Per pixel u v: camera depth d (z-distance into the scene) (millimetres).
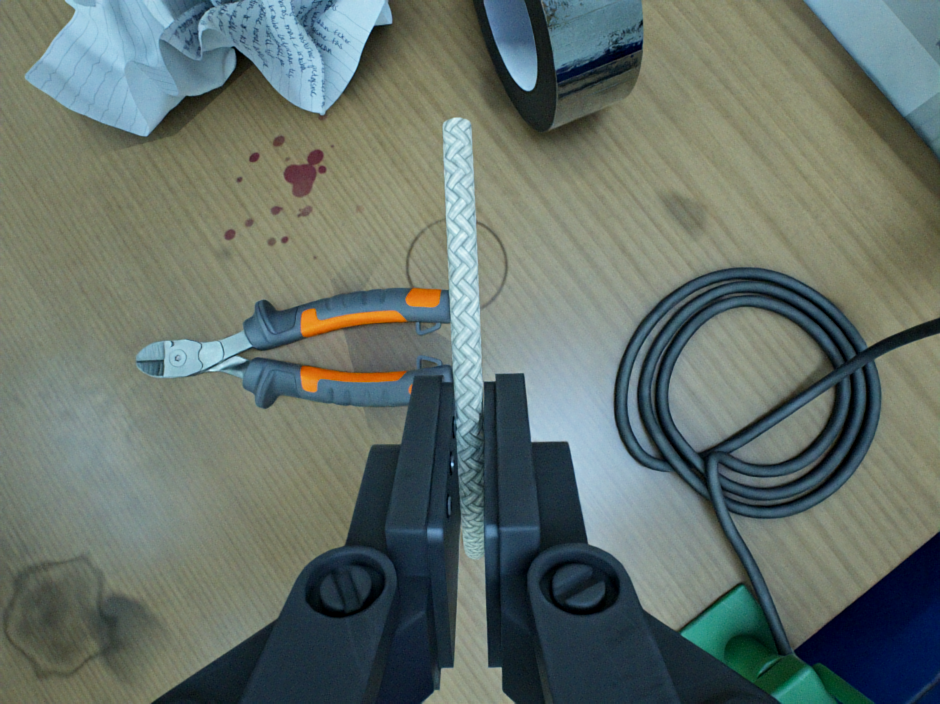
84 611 360
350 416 376
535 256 390
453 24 410
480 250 390
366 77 405
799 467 367
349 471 372
